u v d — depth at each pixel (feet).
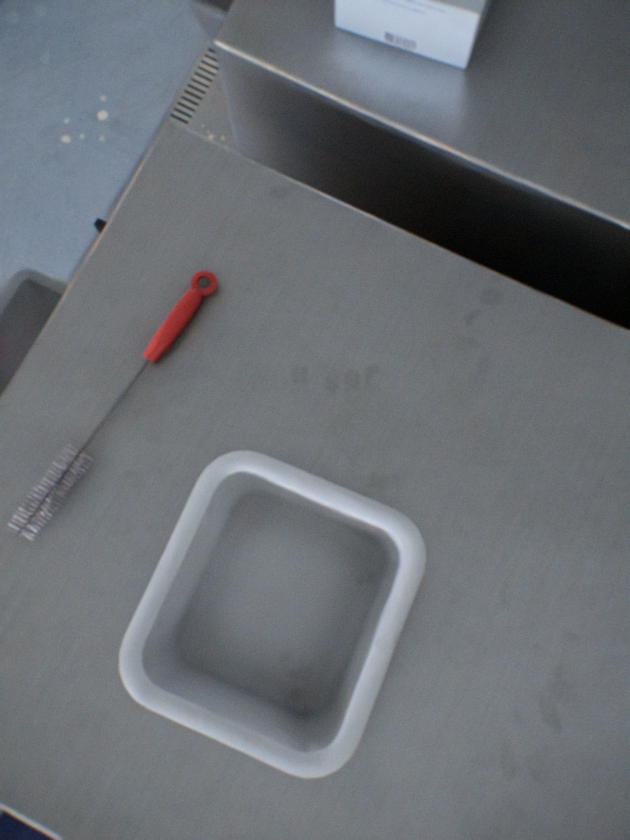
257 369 2.116
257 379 2.111
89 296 2.164
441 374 2.105
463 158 2.236
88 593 2.010
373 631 1.737
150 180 2.228
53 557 2.029
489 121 2.244
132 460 2.074
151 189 2.223
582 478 2.045
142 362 2.126
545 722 1.933
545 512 2.029
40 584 2.016
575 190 2.199
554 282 2.663
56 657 1.981
